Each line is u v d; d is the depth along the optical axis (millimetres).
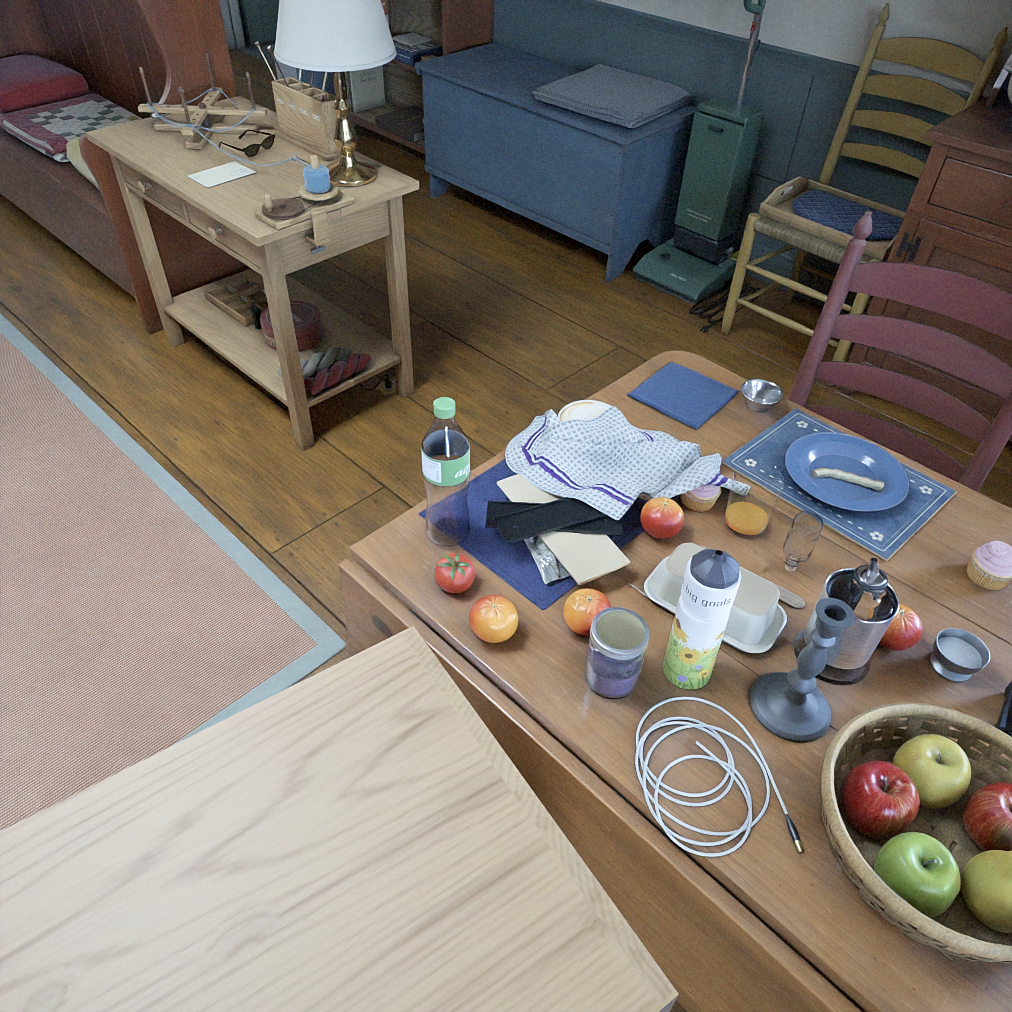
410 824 777
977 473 1549
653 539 1240
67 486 2367
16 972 683
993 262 2292
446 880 741
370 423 2626
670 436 1362
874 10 2633
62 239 3226
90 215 2859
